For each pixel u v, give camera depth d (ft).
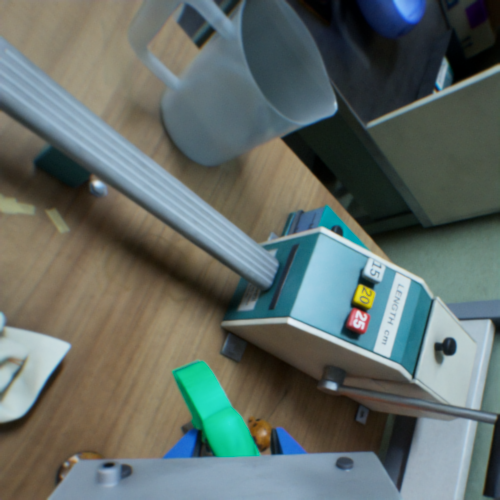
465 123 2.432
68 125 1.085
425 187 3.010
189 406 0.665
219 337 1.733
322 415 2.214
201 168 1.664
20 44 1.281
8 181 1.221
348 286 1.576
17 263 1.224
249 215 1.844
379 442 2.618
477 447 2.441
